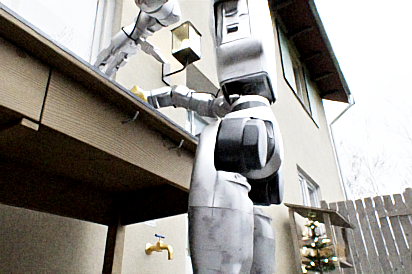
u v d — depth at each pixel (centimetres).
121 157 76.2
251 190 75.2
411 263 429.4
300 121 557.1
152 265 166.4
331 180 658.3
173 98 99.3
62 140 94.8
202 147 56.5
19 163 107.9
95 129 71.7
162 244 163.6
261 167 57.1
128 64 191.4
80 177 120.6
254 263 69.1
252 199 76.1
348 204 489.1
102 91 74.4
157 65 217.7
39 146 97.7
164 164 89.6
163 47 230.5
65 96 67.3
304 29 627.3
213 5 79.4
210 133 57.3
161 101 101.0
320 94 828.1
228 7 77.8
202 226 51.4
